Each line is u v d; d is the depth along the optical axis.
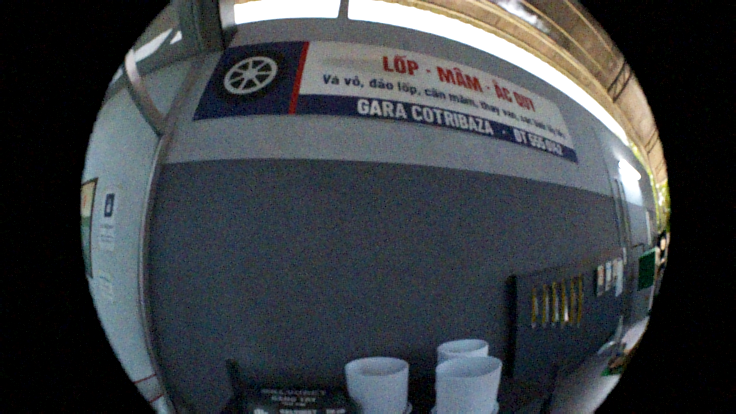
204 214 0.724
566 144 1.263
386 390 0.449
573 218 1.110
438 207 0.916
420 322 0.795
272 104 0.870
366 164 0.896
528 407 0.351
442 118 1.023
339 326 0.738
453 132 1.028
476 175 0.995
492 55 1.331
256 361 0.643
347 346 0.726
